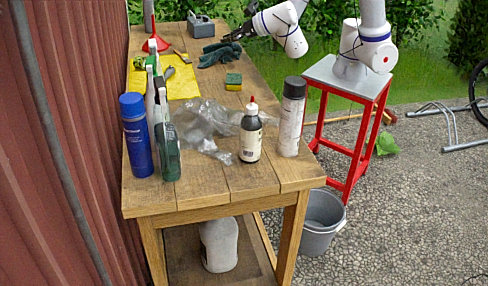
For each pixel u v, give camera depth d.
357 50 1.634
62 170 0.437
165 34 1.897
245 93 1.373
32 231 0.355
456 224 1.976
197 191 0.932
